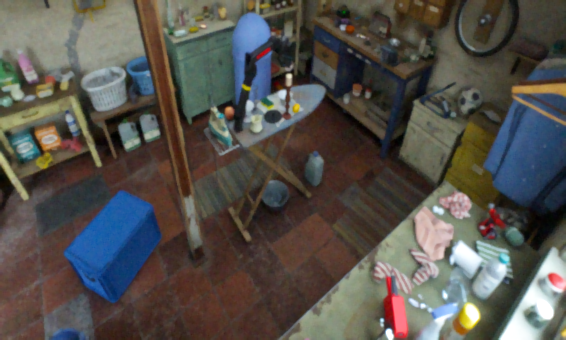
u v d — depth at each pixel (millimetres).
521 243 1569
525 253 1568
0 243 2572
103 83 3053
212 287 2387
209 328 2183
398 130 3447
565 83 1447
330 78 3748
